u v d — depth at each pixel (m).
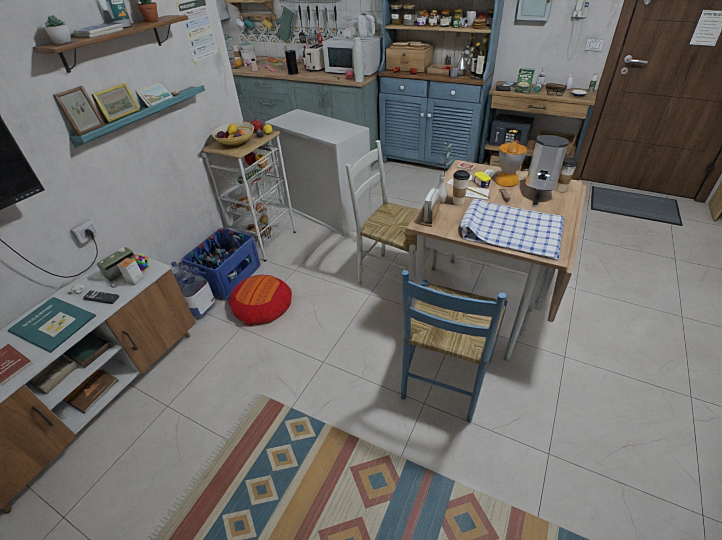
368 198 3.235
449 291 2.003
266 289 2.528
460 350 1.722
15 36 1.590
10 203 1.603
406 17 3.330
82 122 1.874
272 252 3.076
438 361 2.234
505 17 3.191
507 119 3.521
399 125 3.806
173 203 2.514
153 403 2.119
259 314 2.449
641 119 3.170
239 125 2.662
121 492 1.776
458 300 1.443
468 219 1.896
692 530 1.545
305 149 2.968
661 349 2.210
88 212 2.052
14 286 1.832
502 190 2.154
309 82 3.692
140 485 1.796
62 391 1.799
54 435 1.768
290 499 1.720
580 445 1.833
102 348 1.946
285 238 3.208
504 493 1.696
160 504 1.731
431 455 1.838
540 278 2.030
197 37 2.345
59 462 1.893
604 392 2.031
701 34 2.707
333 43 3.541
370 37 3.603
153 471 1.843
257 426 1.987
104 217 2.136
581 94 3.049
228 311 2.616
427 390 2.098
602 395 2.019
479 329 1.529
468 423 1.947
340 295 2.677
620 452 1.797
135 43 2.034
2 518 1.708
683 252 2.829
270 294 2.504
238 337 2.442
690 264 2.728
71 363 1.870
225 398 2.122
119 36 1.804
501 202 2.063
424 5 3.388
